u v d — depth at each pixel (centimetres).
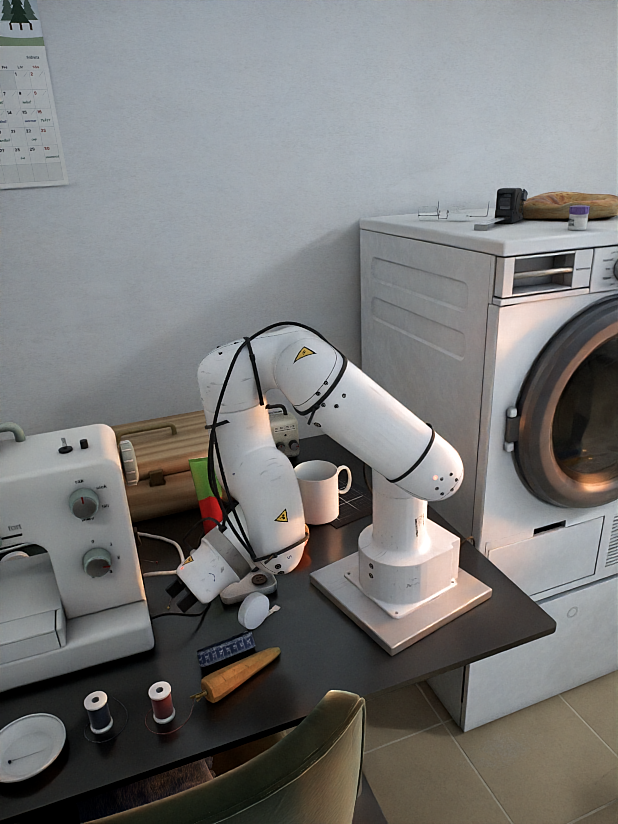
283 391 68.5
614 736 148.4
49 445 81.4
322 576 96.2
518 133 166.7
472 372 119.0
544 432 117.1
